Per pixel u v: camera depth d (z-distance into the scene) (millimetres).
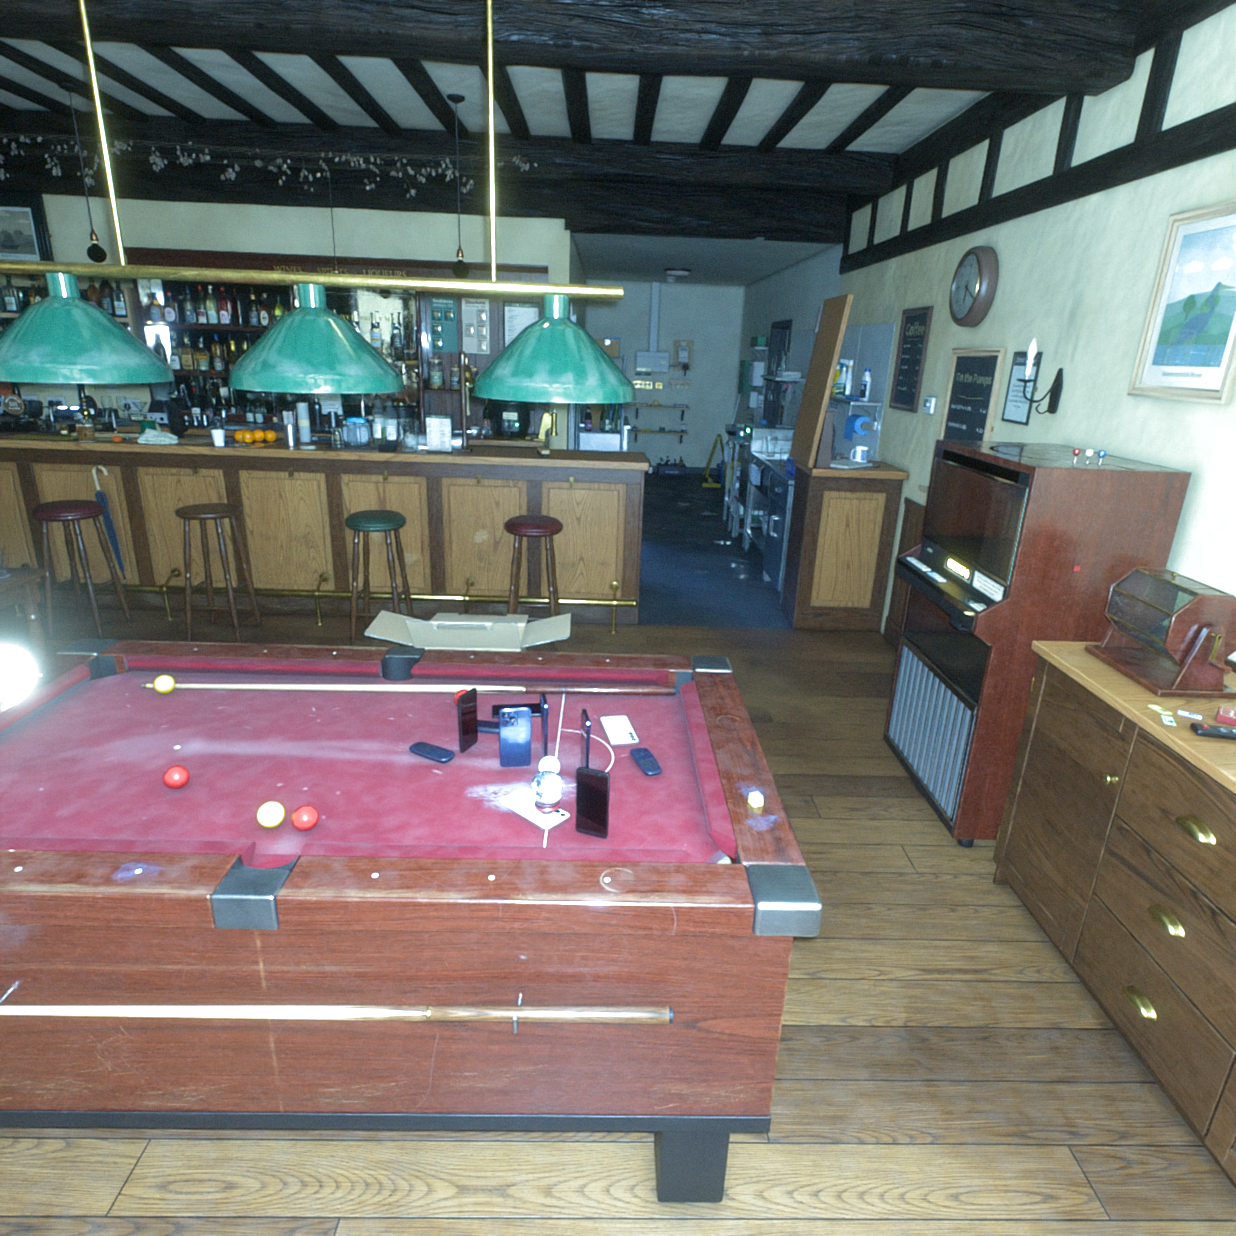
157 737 1842
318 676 2208
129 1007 1321
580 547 4936
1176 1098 1811
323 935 1337
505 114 4452
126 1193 1626
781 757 3497
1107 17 2740
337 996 1380
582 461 4676
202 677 2171
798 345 7600
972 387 3947
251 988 1371
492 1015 1332
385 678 2258
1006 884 2699
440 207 6045
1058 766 2322
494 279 1489
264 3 2659
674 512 8705
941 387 4327
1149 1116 1885
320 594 4801
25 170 5900
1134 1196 1701
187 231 6078
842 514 4904
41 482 4742
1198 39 2489
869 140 4808
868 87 3870
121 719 1920
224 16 2670
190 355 6235
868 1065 1990
